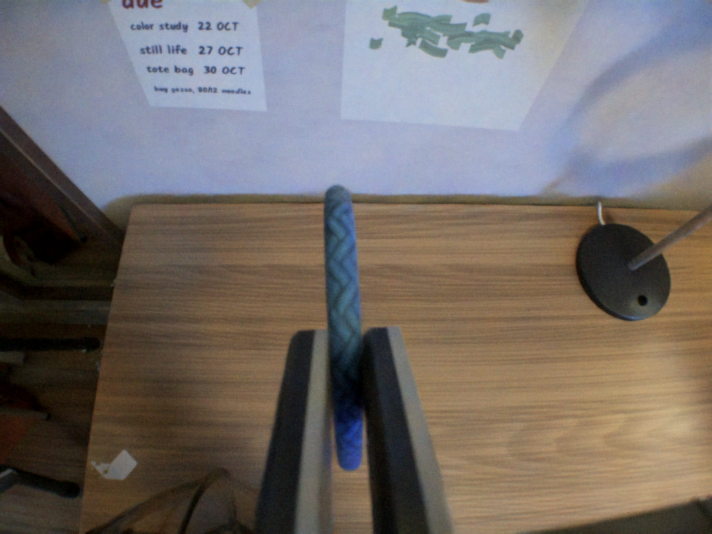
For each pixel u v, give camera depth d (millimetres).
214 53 378
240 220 587
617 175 577
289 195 622
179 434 475
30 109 426
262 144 511
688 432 492
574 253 587
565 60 390
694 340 542
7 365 1188
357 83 420
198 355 512
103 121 456
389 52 384
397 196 631
